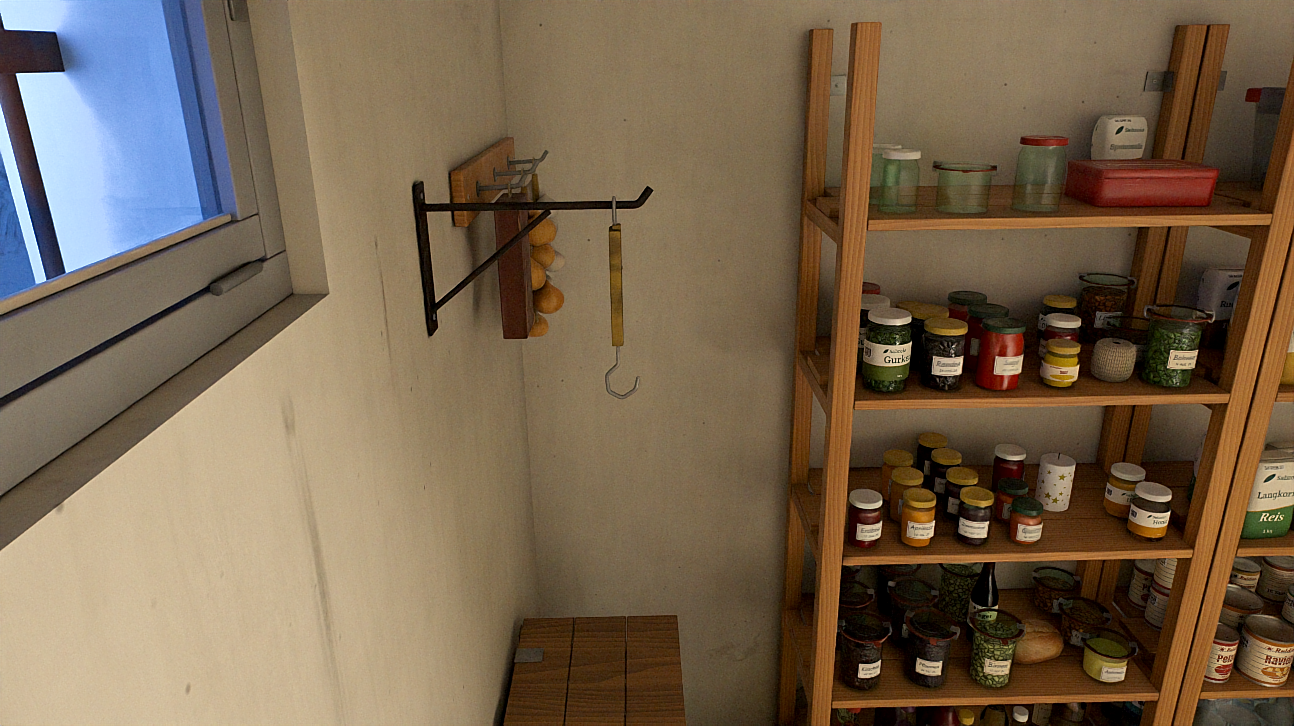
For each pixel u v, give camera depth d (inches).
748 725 93.17
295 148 27.69
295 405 26.27
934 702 72.83
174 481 19.37
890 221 58.63
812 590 87.41
